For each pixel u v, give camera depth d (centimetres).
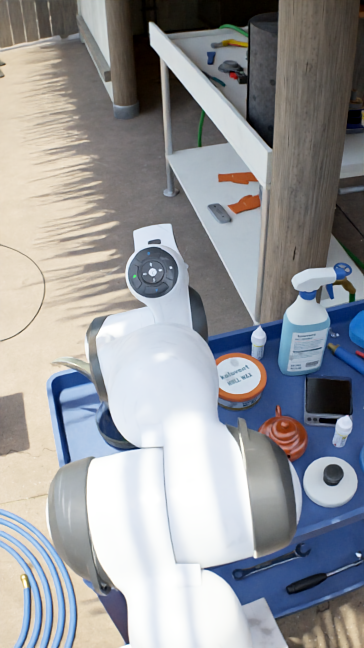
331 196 135.8
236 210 263.6
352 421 117.0
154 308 77.0
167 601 40.4
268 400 123.0
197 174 289.7
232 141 182.7
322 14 101.3
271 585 151.4
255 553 43.2
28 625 156.5
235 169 292.5
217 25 494.7
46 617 158.1
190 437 46.7
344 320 138.5
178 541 41.6
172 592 41.0
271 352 132.7
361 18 337.7
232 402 118.6
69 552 42.5
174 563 42.1
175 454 45.1
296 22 105.1
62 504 43.0
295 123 121.4
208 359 53.5
